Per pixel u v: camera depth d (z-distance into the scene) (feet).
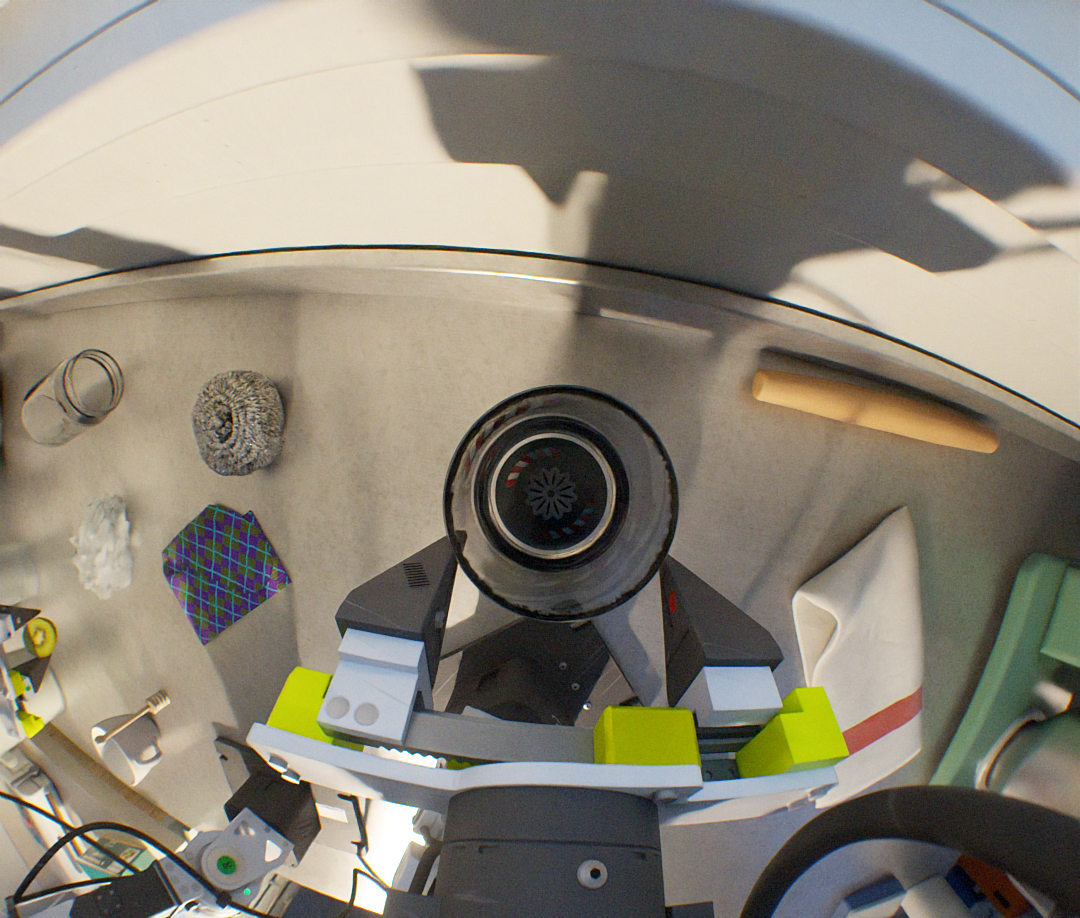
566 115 0.302
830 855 1.025
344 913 0.870
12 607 0.753
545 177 0.478
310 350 0.988
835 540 0.922
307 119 0.310
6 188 0.220
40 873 1.231
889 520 0.872
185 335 1.019
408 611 0.367
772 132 0.258
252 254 0.779
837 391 0.805
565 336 0.933
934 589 0.904
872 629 0.910
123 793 1.357
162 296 0.968
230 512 1.048
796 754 0.275
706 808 0.285
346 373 0.985
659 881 0.213
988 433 0.768
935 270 0.349
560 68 0.243
